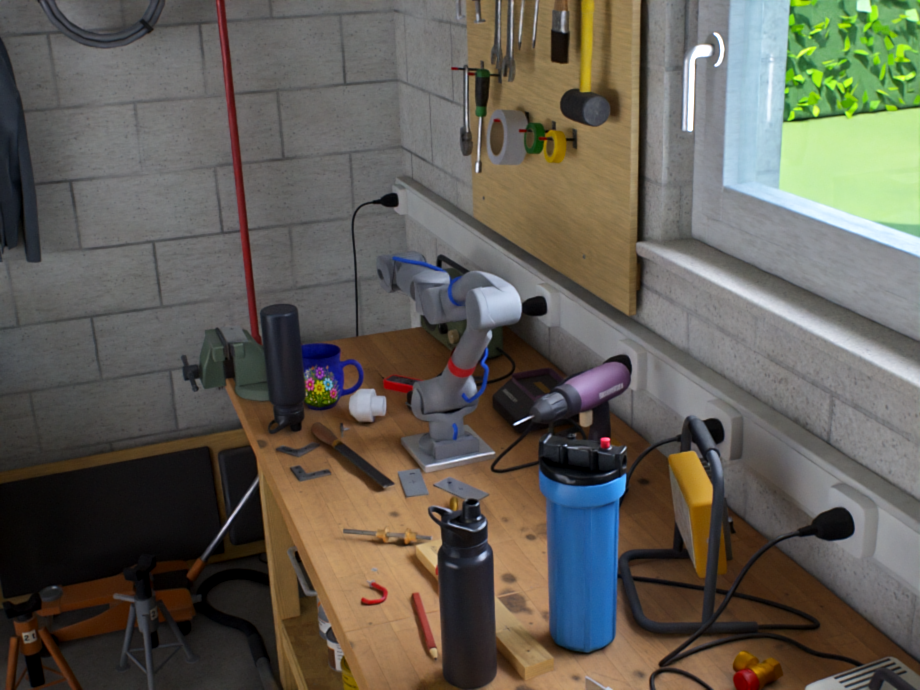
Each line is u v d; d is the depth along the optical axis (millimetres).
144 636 2943
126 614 3200
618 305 2178
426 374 2579
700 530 1591
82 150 3207
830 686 1369
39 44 3087
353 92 3415
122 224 3306
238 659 3111
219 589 3440
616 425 2289
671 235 2063
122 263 3340
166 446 3480
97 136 3209
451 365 2029
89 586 3253
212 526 3532
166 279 3398
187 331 3467
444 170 3157
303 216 3479
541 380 2365
